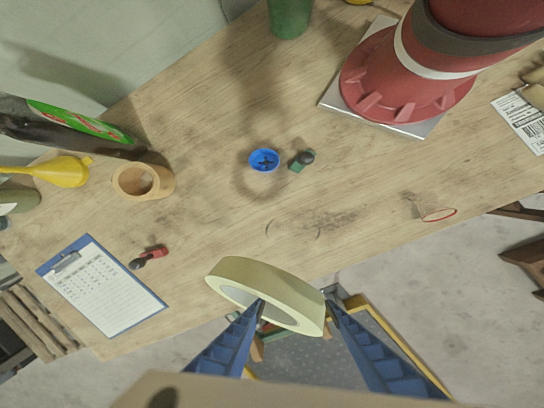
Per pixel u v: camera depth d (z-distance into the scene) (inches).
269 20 10.79
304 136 12.26
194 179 13.60
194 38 12.76
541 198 41.27
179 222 14.20
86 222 15.24
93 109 14.28
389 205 12.16
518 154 10.91
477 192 11.43
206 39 13.26
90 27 9.49
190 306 15.04
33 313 63.56
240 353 2.81
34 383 68.87
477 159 11.20
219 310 14.76
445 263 45.54
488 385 48.09
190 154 13.39
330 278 49.64
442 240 44.95
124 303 15.62
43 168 12.67
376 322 46.60
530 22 5.01
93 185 14.71
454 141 11.23
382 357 2.78
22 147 14.45
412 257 46.32
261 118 12.45
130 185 13.26
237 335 3.16
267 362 52.00
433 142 11.37
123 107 13.56
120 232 14.96
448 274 45.78
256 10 11.65
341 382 49.95
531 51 10.21
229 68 12.30
